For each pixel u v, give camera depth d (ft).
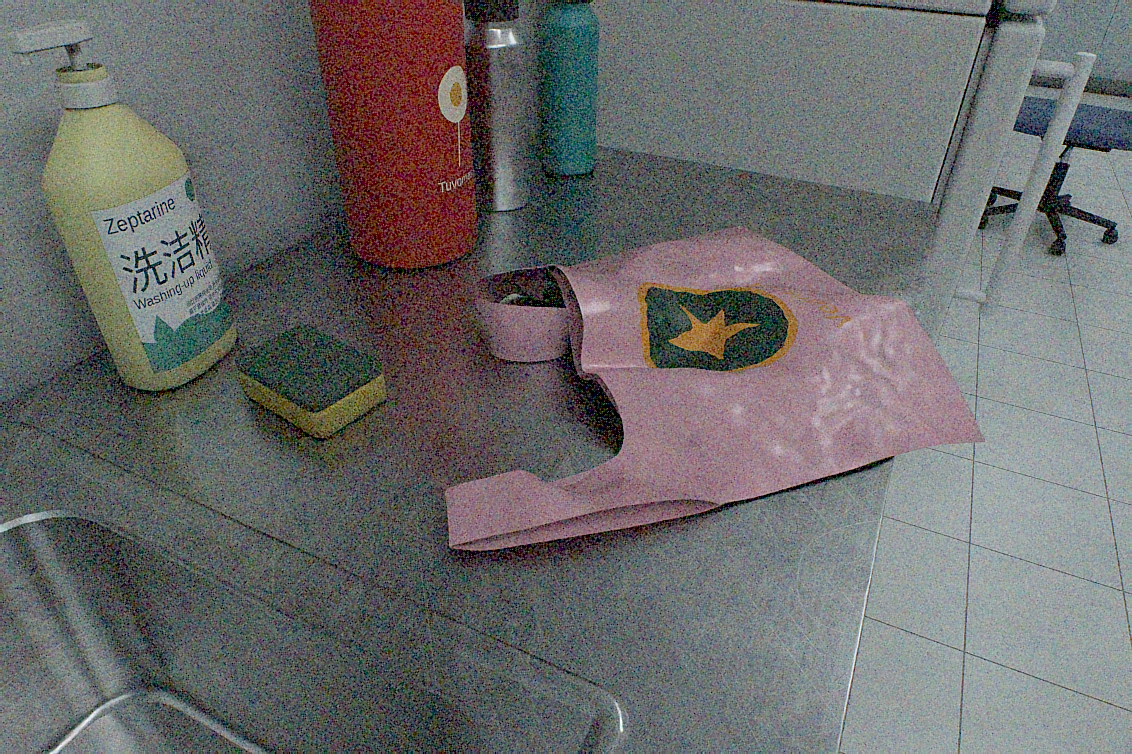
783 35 2.931
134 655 1.656
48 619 1.529
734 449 1.570
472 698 1.133
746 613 1.278
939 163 2.928
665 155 3.425
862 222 2.682
